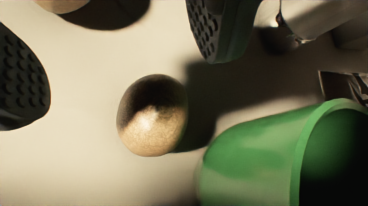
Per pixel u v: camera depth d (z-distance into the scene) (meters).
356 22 0.243
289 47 0.197
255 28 0.205
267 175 0.064
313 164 0.120
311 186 0.122
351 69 0.270
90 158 0.118
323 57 0.247
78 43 0.129
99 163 0.119
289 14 0.180
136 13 0.152
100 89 0.129
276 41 0.201
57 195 0.108
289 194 0.055
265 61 0.201
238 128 0.102
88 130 0.121
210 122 0.158
